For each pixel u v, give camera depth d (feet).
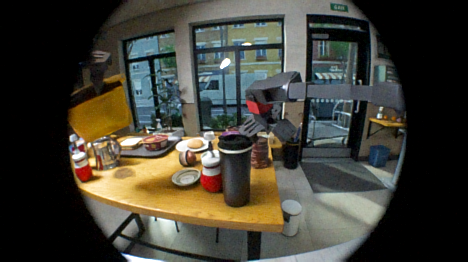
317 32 6.744
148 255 3.361
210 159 1.382
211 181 1.367
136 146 2.548
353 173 6.703
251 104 1.202
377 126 7.168
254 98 1.134
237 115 8.593
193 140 2.510
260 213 1.172
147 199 1.332
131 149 2.469
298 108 7.566
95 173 1.727
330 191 5.665
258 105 1.162
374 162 6.979
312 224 4.285
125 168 1.890
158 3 6.443
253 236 1.260
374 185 5.619
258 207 1.237
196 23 7.337
